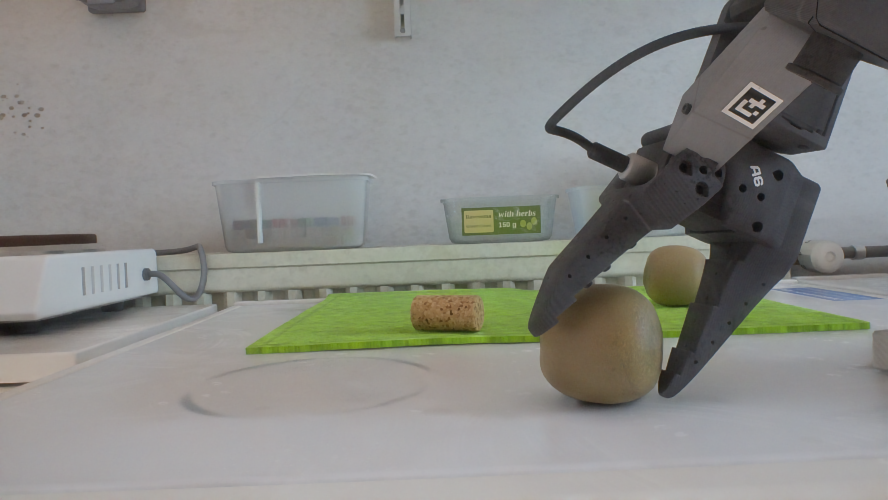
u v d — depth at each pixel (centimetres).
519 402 28.4
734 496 18.5
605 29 84.9
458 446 23.0
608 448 22.1
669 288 52.2
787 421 24.2
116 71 84.3
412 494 19.2
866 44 17.7
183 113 84.5
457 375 34.1
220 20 84.3
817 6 17.7
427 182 85.1
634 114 85.1
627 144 85.2
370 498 19.0
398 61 84.7
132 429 26.5
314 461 22.0
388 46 84.6
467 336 43.3
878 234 85.8
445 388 31.4
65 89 84.3
